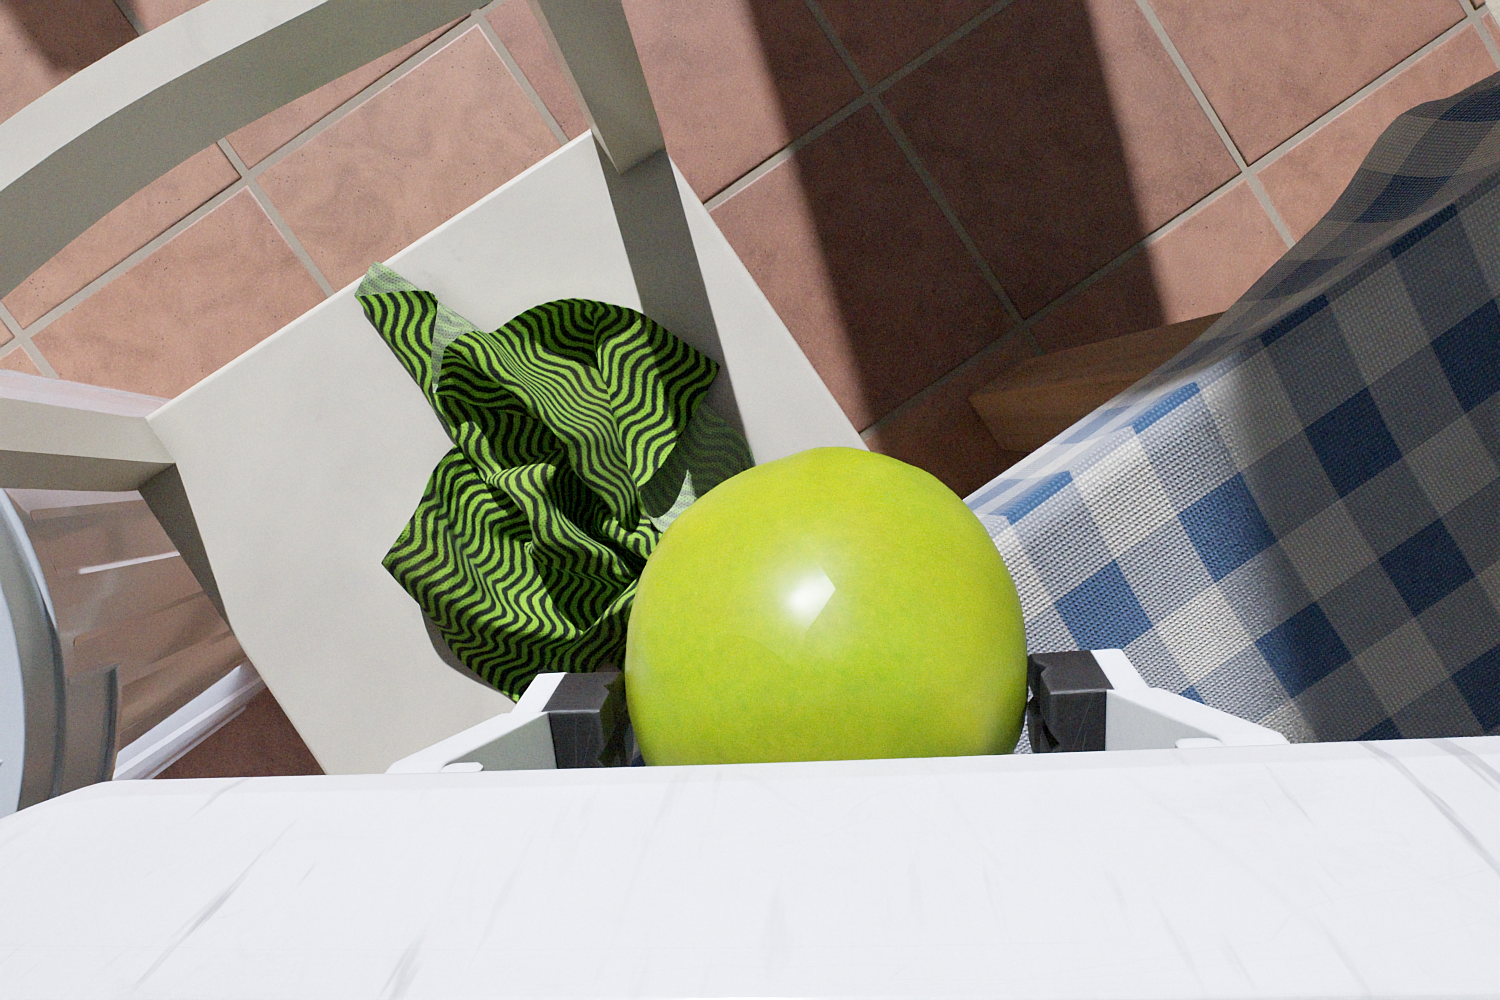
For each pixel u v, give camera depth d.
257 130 1.007
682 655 0.135
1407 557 0.310
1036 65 1.024
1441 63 1.037
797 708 0.126
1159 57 1.027
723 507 0.148
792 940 0.079
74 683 0.541
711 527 0.145
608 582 0.583
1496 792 0.089
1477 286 0.297
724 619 0.132
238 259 1.018
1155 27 1.026
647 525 0.580
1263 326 0.322
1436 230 0.291
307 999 0.077
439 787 0.107
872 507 0.139
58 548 0.598
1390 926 0.074
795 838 0.092
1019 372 0.959
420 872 0.092
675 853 0.092
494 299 0.583
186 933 0.086
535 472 0.551
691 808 0.099
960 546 0.141
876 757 0.127
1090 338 1.052
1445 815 0.087
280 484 0.589
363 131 1.010
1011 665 0.137
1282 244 1.049
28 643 0.510
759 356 0.591
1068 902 0.080
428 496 0.566
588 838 0.095
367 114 1.009
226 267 1.018
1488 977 0.069
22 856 0.100
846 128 1.025
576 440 0.543
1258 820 0.089
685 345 0.581
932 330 1.045
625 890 0.087
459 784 0.108
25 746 0.507
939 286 1.041
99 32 0.994
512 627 0.571
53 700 0.526
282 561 0.593
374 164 1.014
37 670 0.515
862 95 1.023
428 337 0.576
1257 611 0.310
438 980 0.078
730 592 0.134
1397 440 0.305
